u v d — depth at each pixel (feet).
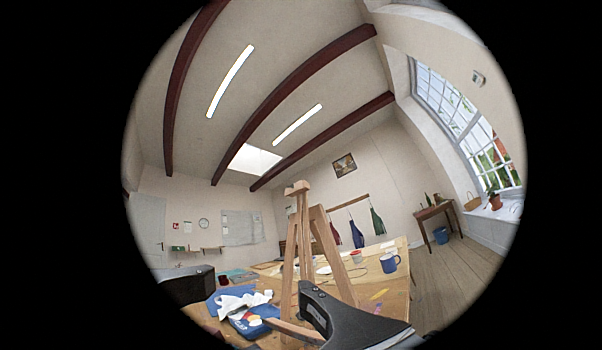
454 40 0.870
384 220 7.711
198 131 4.963
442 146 4.860
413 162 7.501
